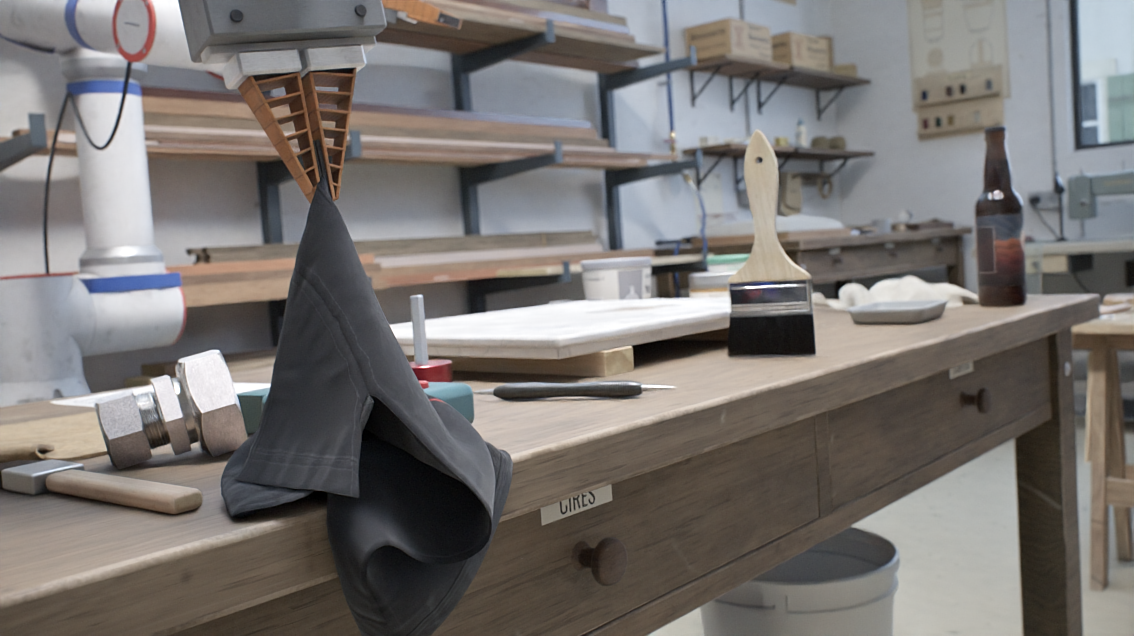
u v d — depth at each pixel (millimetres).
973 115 4662
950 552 2654
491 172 3102
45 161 2294
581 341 851
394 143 2499
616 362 882
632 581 699
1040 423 1355
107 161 1419
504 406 741
